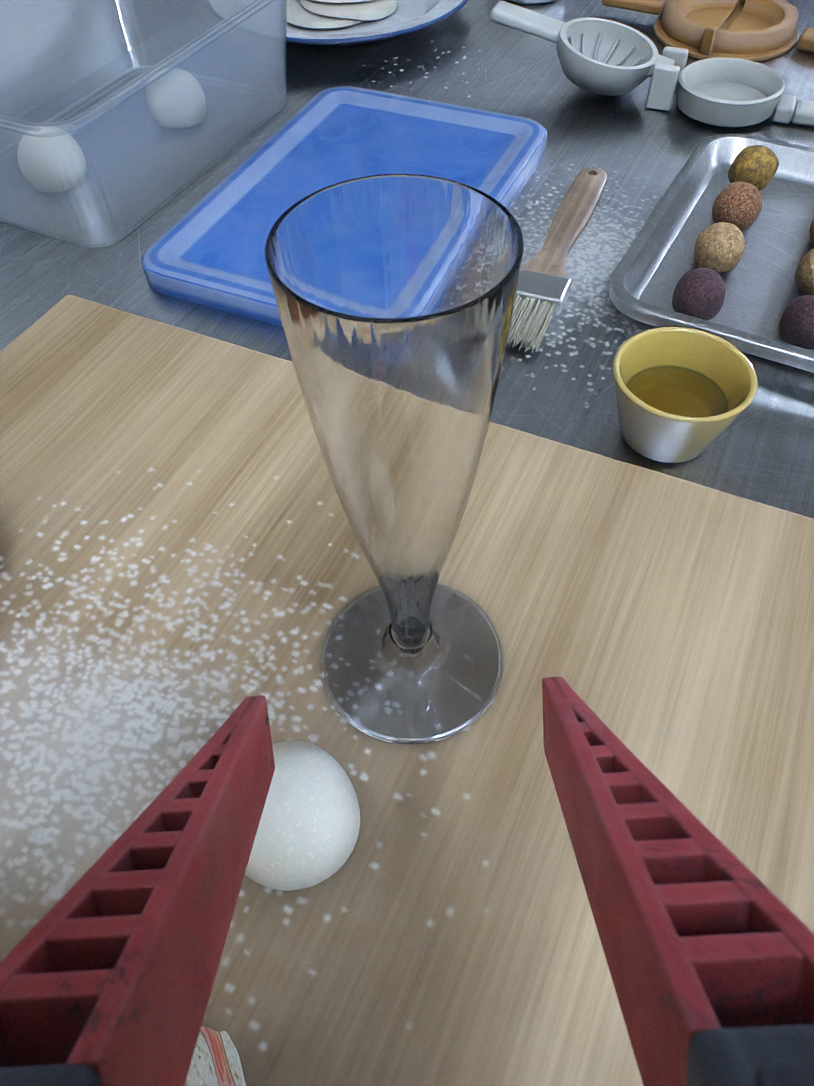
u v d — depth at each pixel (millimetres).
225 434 363
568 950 230
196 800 113
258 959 231
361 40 644
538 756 266
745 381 364
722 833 249
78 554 322
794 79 628
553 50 672
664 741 268
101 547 324
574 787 120
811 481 374
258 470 348
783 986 78
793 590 304
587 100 616
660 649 290
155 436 363
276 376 386
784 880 241
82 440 362
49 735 275
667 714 274
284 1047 217
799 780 259
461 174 532
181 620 301
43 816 257
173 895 93
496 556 317
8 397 381
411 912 237
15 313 467
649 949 81
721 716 273
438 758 266
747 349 413
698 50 656
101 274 489
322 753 242
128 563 319
